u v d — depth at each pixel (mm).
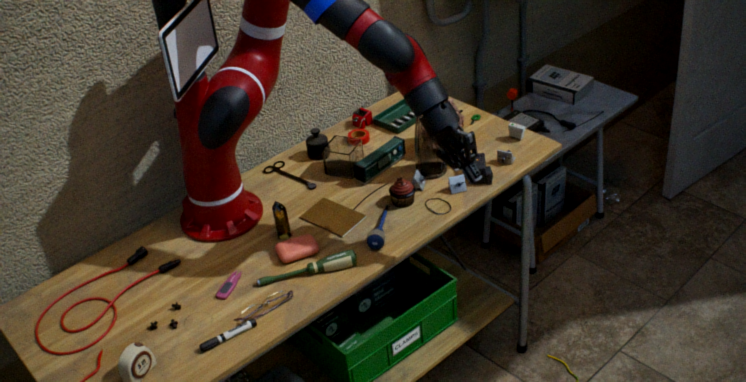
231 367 1564
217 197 1871
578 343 2527
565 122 2664
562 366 2454
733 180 3173
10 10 1568
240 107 1747
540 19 2895
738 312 2562
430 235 1865
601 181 2962
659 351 2461
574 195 3043
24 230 1781
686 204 3071
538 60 2984
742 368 2361
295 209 1984
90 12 1700
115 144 1874
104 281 1807
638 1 3358
